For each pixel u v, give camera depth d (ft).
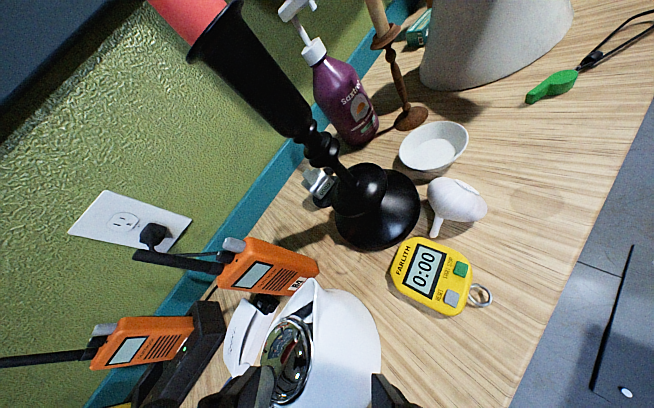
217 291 1.290
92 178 0.882
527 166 0.641
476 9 0.756
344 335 0.513
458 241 0.647
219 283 0.622
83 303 1.009
